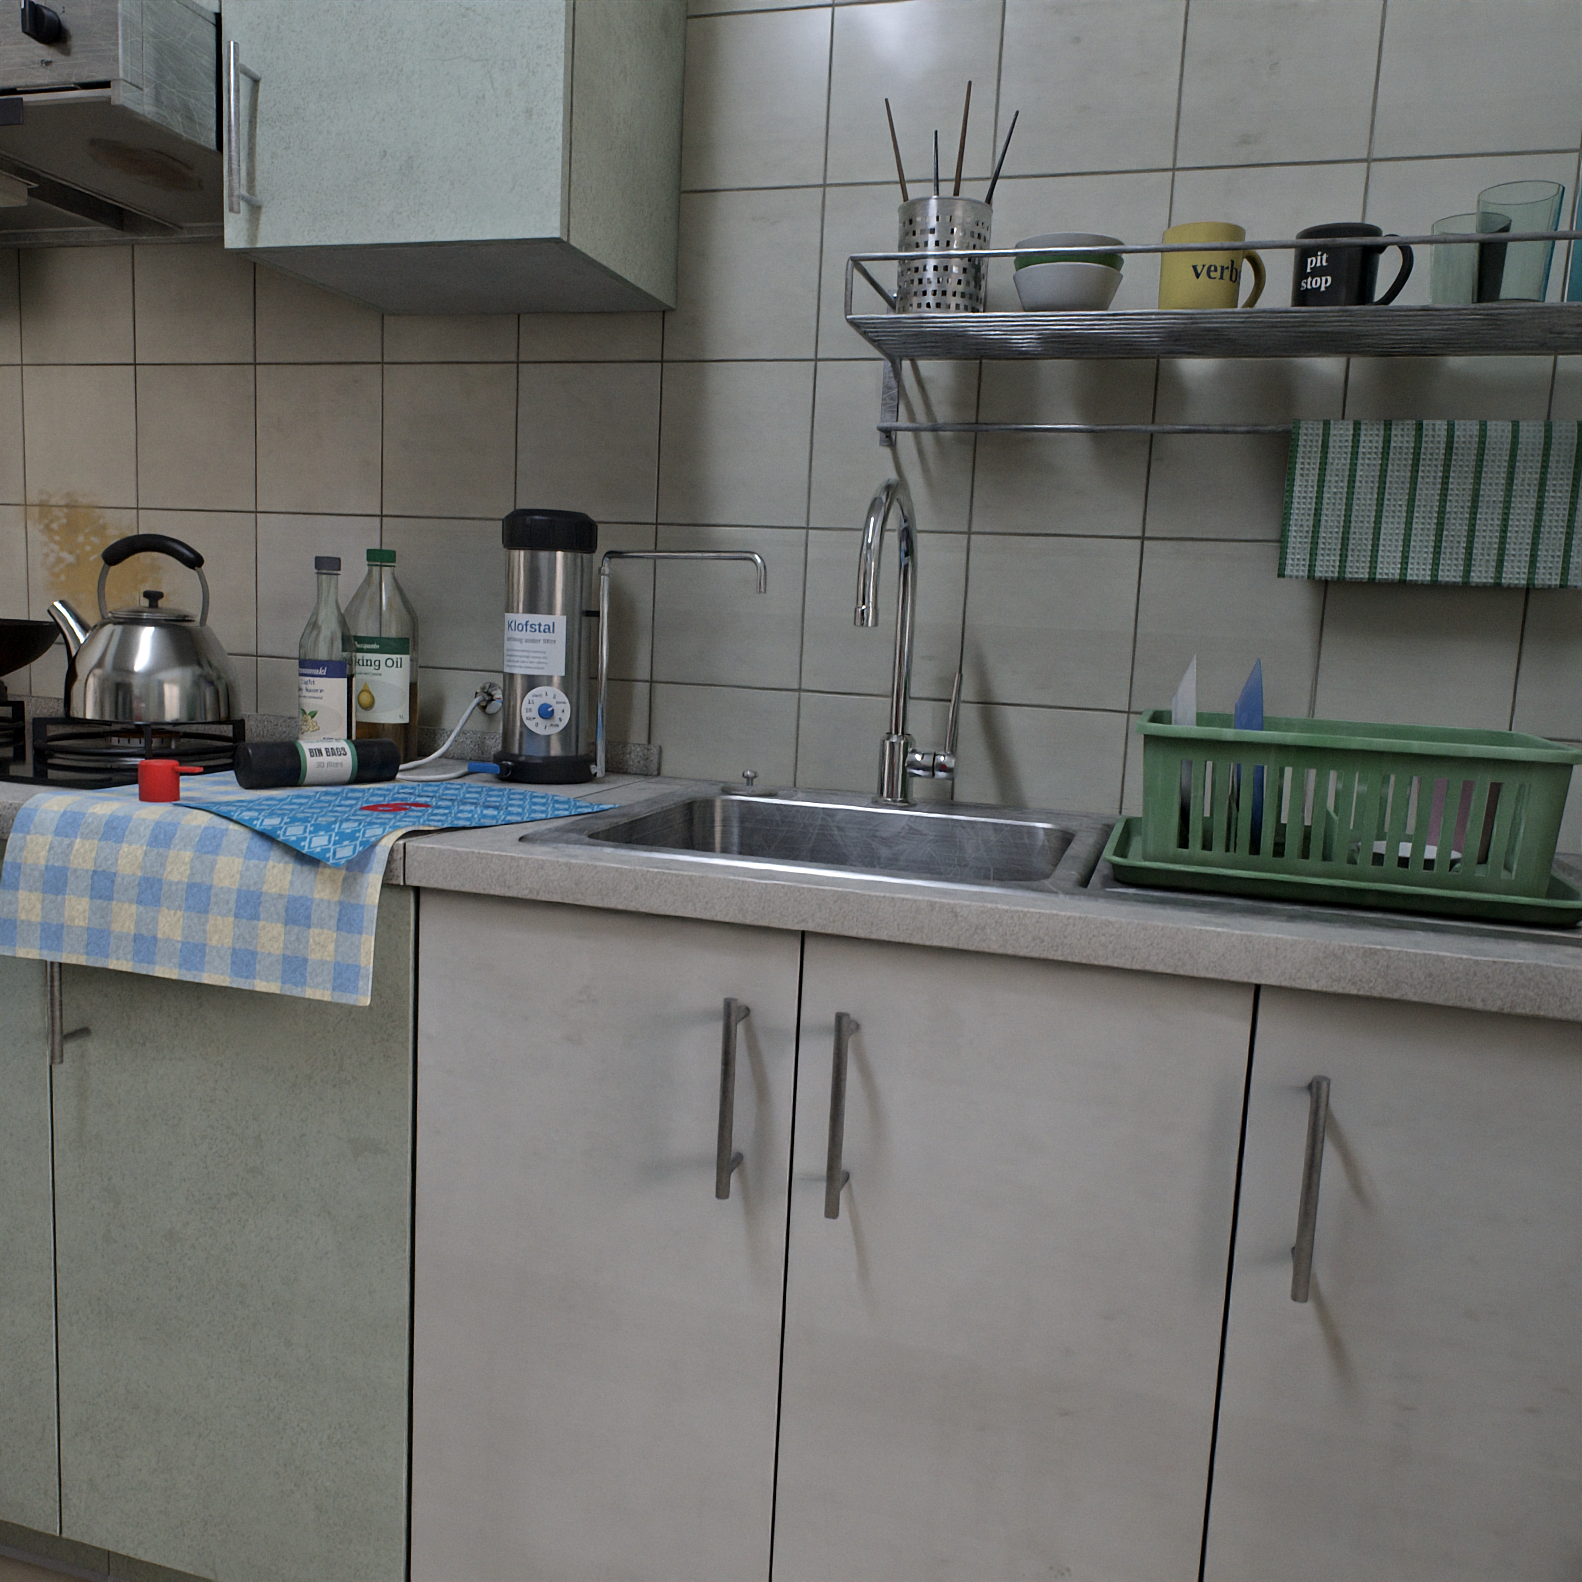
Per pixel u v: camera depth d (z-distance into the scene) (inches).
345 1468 51.22
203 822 48.58
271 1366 51.69
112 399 76.07
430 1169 48.71
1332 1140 39.57
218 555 75.22
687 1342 46.48
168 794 51.66
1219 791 45.16
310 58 56.25
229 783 57.47
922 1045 42.85
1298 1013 39.44
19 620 75.30
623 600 68.55
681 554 59.77
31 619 79.44
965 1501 44.18
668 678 68.33
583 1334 47.64
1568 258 55.05
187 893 47.84
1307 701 59.74
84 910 49.09
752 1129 44.88
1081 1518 43.10
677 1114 45.61
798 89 63.13
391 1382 50.16
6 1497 56.46
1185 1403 41.71
